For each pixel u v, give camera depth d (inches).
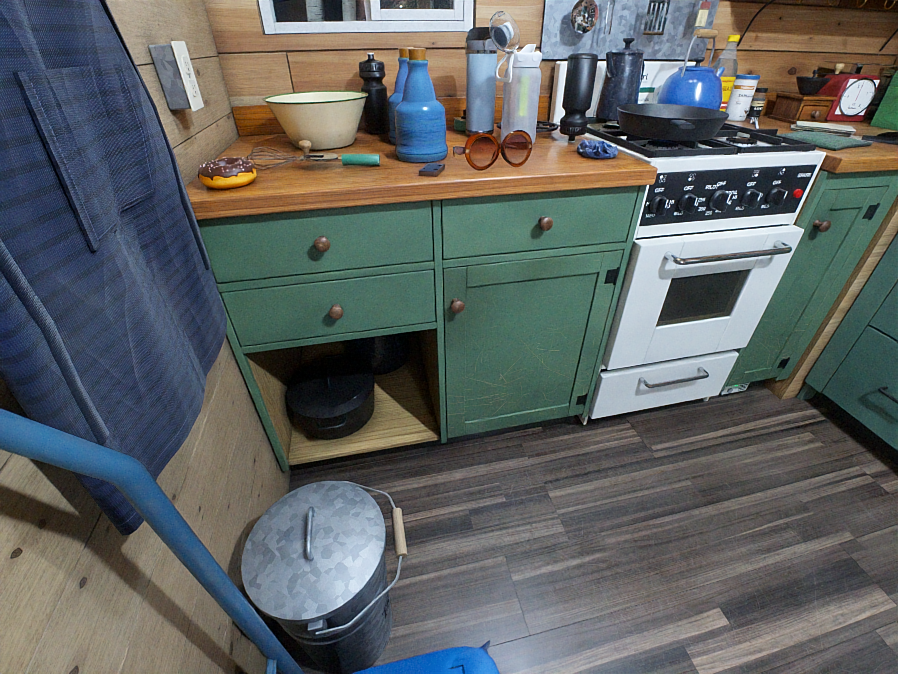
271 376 45.54
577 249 38.66
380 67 43.47
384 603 32.53
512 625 37.65
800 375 58.40
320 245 31.88
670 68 51.80
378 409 54.22
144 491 12.41
